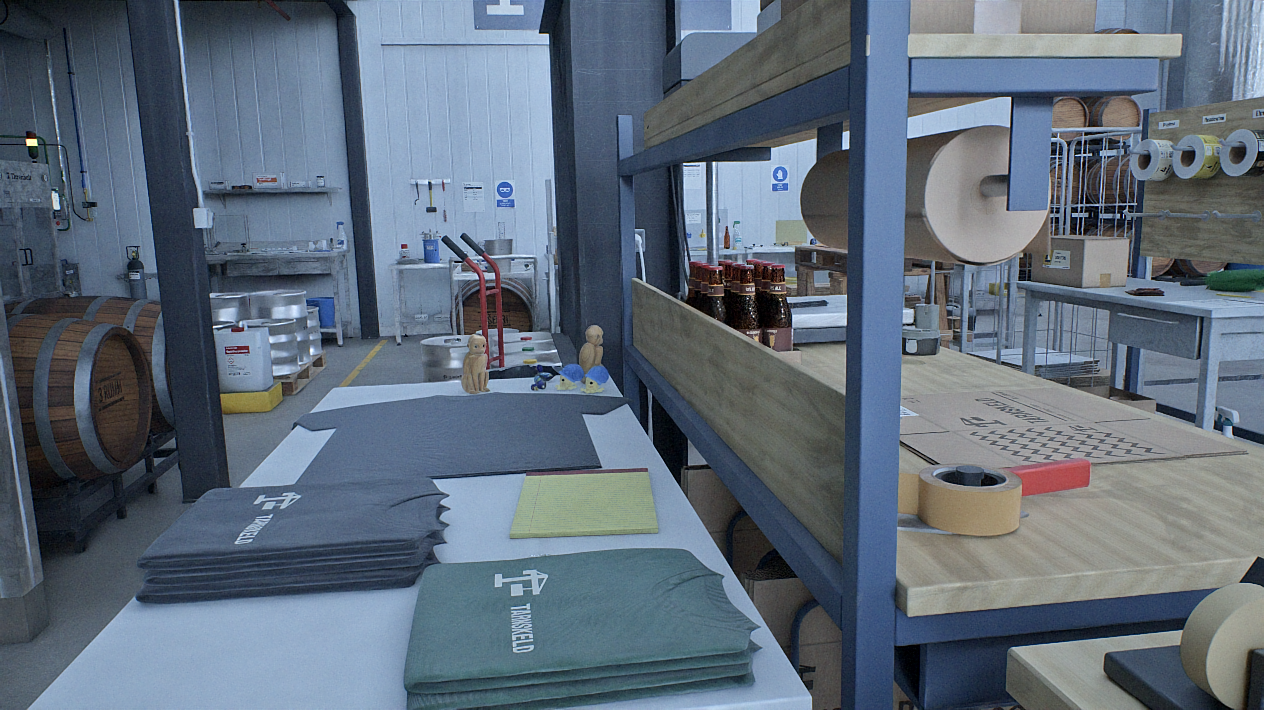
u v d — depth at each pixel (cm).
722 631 90.9
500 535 128.5
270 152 880.1
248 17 857.5
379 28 876.2
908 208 96.0
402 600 107.9
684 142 156.3
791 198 963.9
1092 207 1204.1
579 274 285.0
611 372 304.8
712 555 119.3
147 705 86.1
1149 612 91.1
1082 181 1168.9
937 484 97.7
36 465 331.0
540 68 904.2
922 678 95.6
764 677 88.4
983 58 79.1
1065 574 86.7
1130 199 1061.2
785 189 961.0
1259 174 332.5
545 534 127.1
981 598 85.7
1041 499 108.0
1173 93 1570.2
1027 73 79.9
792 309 229.4
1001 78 79.6
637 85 290.4
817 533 104.5
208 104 864.9
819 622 148.8
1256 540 93.7
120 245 874.5
